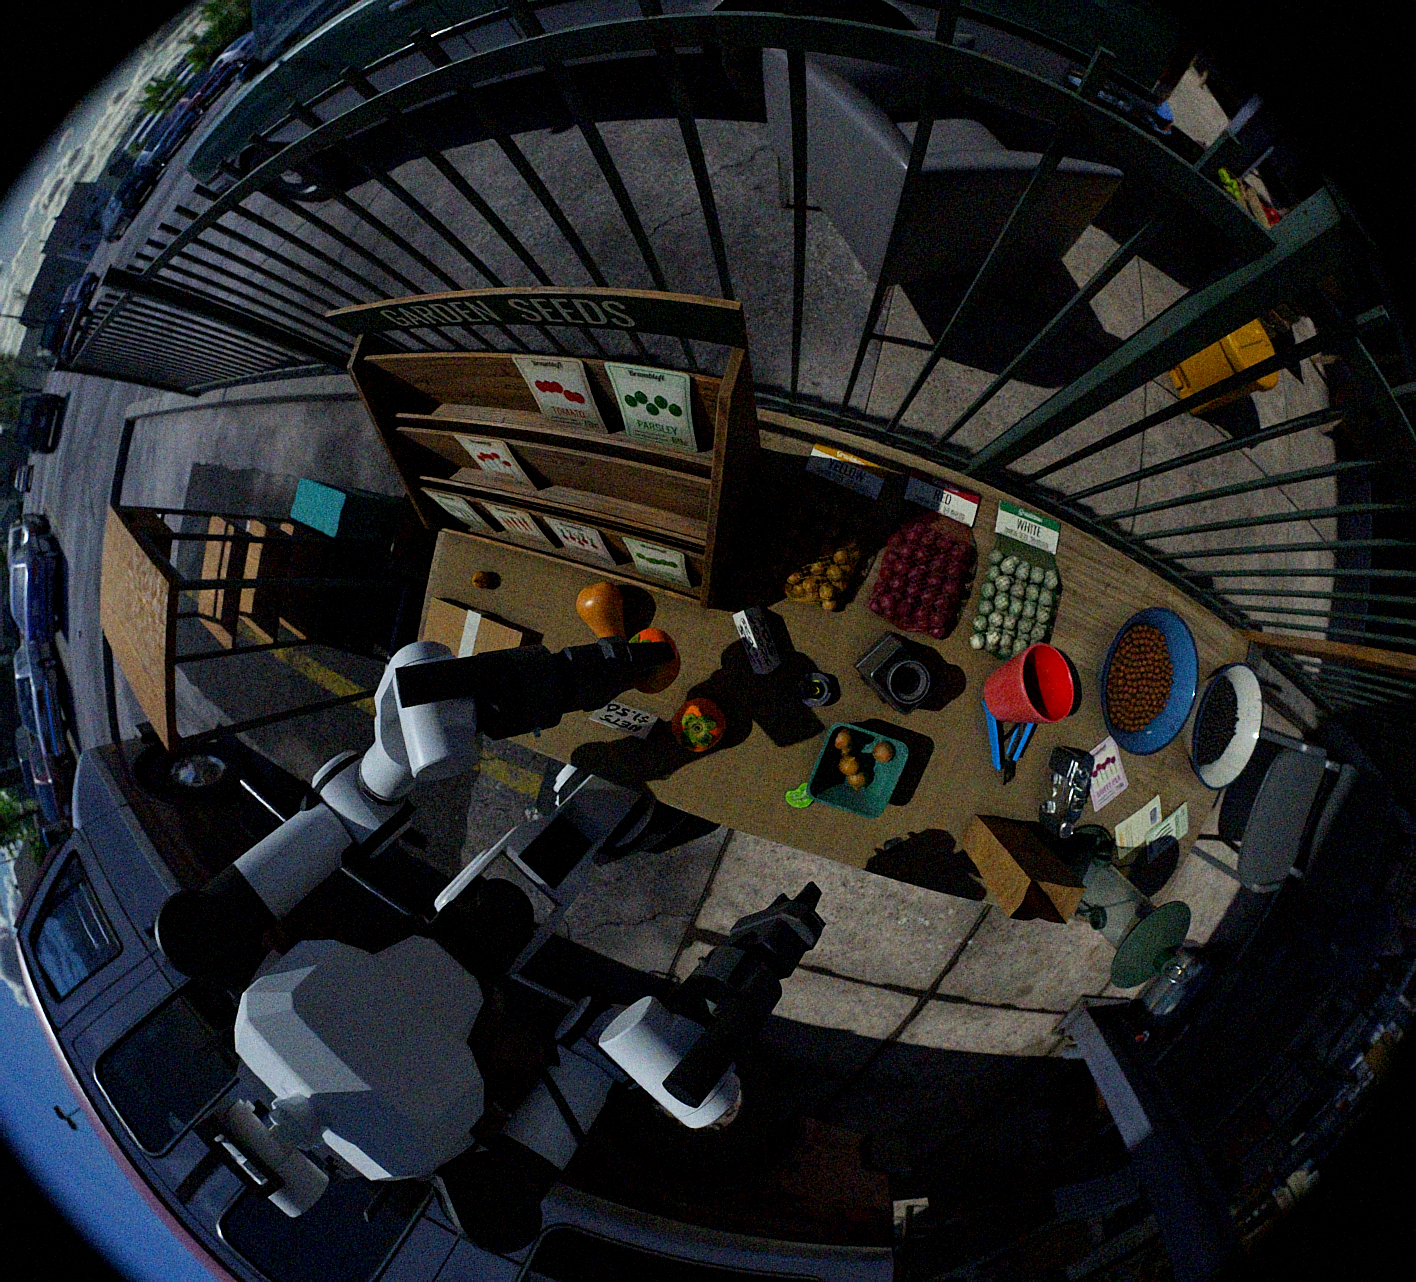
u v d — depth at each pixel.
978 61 0.099
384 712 0.419
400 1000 0.364
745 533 0.640
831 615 0.630
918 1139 1.549
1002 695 0.521
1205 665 0.480
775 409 1.173
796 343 0.736
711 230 0.477
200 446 2.010
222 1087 0.598
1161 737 0.470
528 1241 0.223
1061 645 0.555
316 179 0.328
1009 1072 1.391
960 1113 1.475
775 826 0.690
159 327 0.723
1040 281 0.870
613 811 0.847
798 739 0.664
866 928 1.455
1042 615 0.523
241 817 1.706
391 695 0.415
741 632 0.648
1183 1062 1.098
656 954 1.655
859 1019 1.513
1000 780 0.597
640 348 0.941
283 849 0.399
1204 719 0.468
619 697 0.715
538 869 0.734
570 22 0.557
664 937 1.634
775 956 0.392
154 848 1.167
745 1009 0.317
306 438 1.724
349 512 1.164
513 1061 1.215
